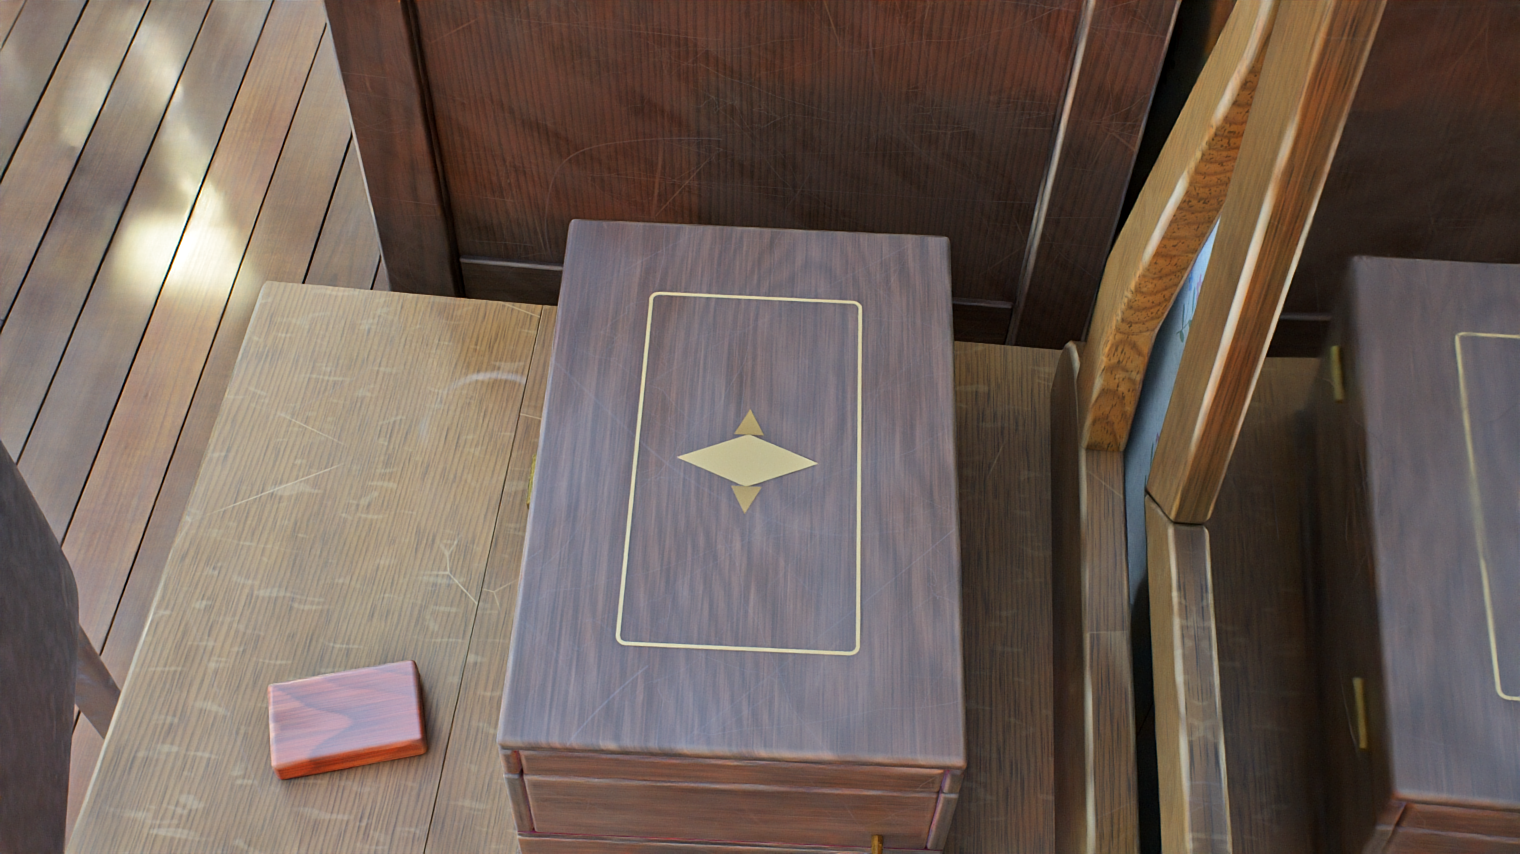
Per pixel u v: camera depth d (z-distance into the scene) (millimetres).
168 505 1877
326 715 801
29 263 2072
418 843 783
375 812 791
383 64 927
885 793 693
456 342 954
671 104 948
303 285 974
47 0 2345
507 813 793
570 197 1016
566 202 1019
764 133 960
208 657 835
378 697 807
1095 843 704
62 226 2108
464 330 959
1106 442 815
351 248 2103
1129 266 728
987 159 961
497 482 900
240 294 2054
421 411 925
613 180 1001
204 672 830
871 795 693
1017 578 876
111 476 1897
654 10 895
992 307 1057
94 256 2081
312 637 843
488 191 1018
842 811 707
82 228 2107
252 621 847
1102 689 745
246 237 2107
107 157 2178
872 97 931
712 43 910
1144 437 1136
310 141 2206
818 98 935
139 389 1967
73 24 2319
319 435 914
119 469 1902
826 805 703
